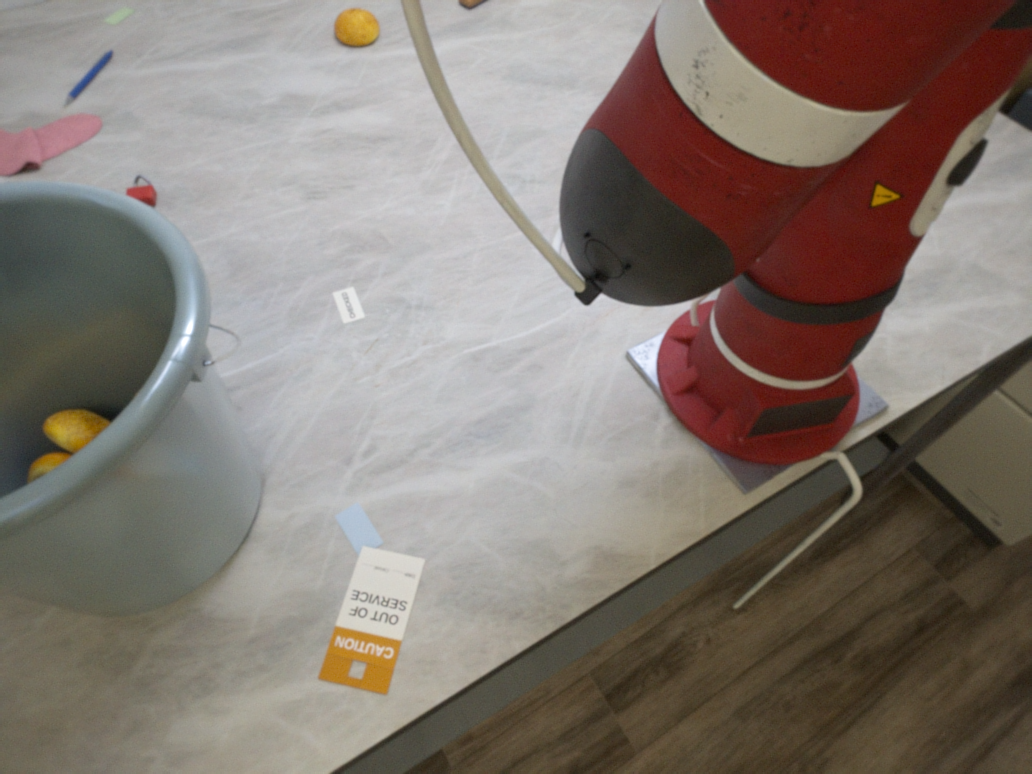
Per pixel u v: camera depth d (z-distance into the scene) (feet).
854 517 5.205
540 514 2.069
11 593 1.549
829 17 0.702
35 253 1.681
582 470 2.154
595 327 2.480
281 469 2.146
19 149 2.935
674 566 4.213
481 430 2.232
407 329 2.466
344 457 2.172
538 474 2.145
